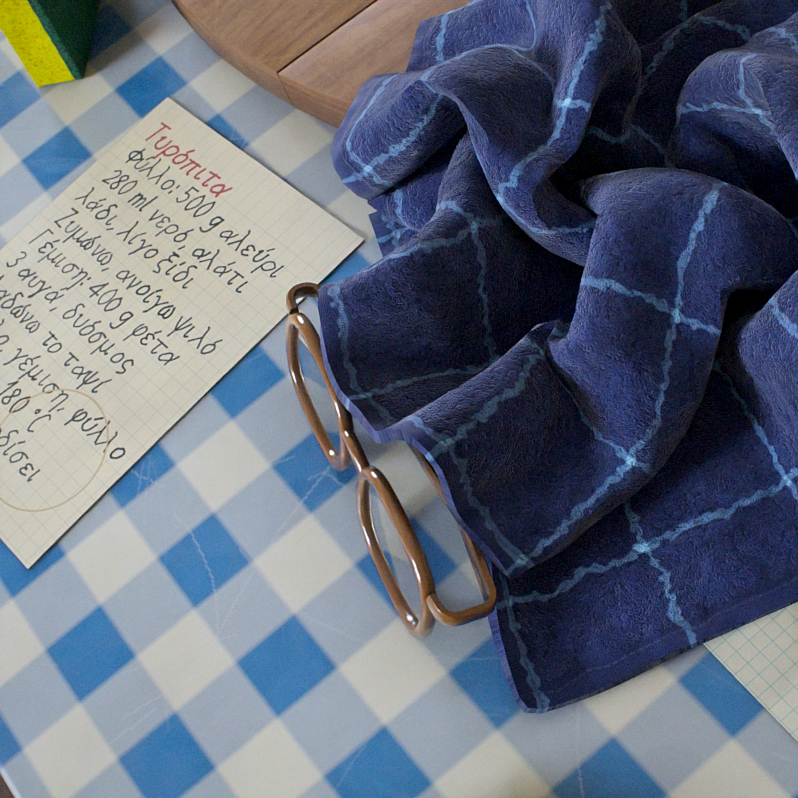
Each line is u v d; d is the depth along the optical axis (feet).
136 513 1.604
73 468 1.648
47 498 1.635
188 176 1.833
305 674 1.468
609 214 1.420
